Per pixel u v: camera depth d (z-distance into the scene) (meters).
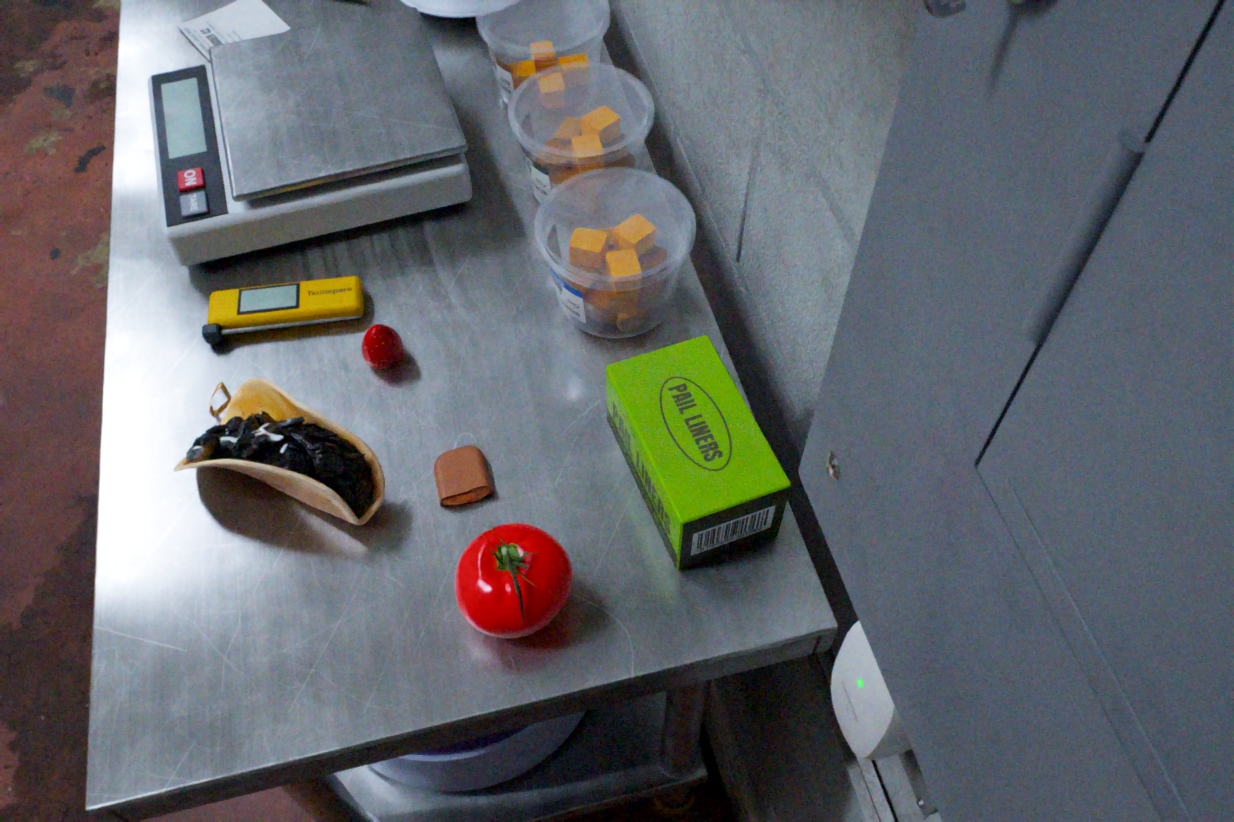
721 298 0.971
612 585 0.672
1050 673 0.281
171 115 0.866
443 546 0.689
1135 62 0.199
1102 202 0.212
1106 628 0.247
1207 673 0.214
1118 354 0.221
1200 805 0.225
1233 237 0.182
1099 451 0.235
